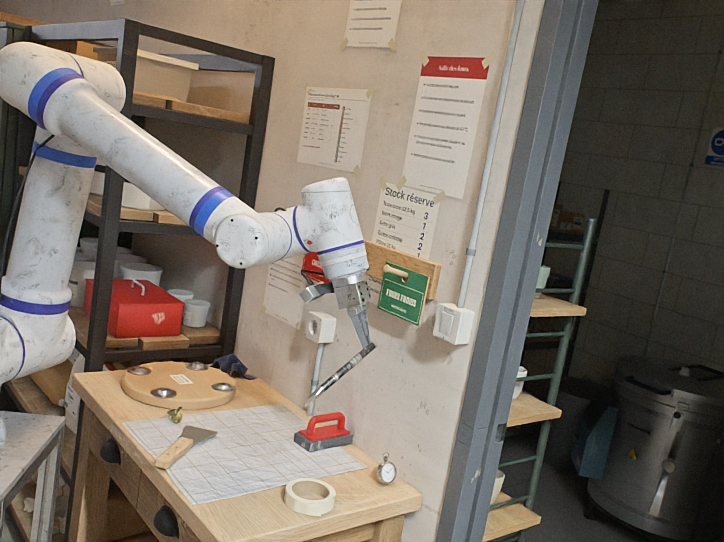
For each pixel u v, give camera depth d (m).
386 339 1.694
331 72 1.891
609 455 3.326
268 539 1.323
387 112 1.710
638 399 3.196
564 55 1.360
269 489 1.480
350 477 1.596
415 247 1.621
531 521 1.998
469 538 1.527
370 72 1.763
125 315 2.055
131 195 2.013
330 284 1.444
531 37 1.381
